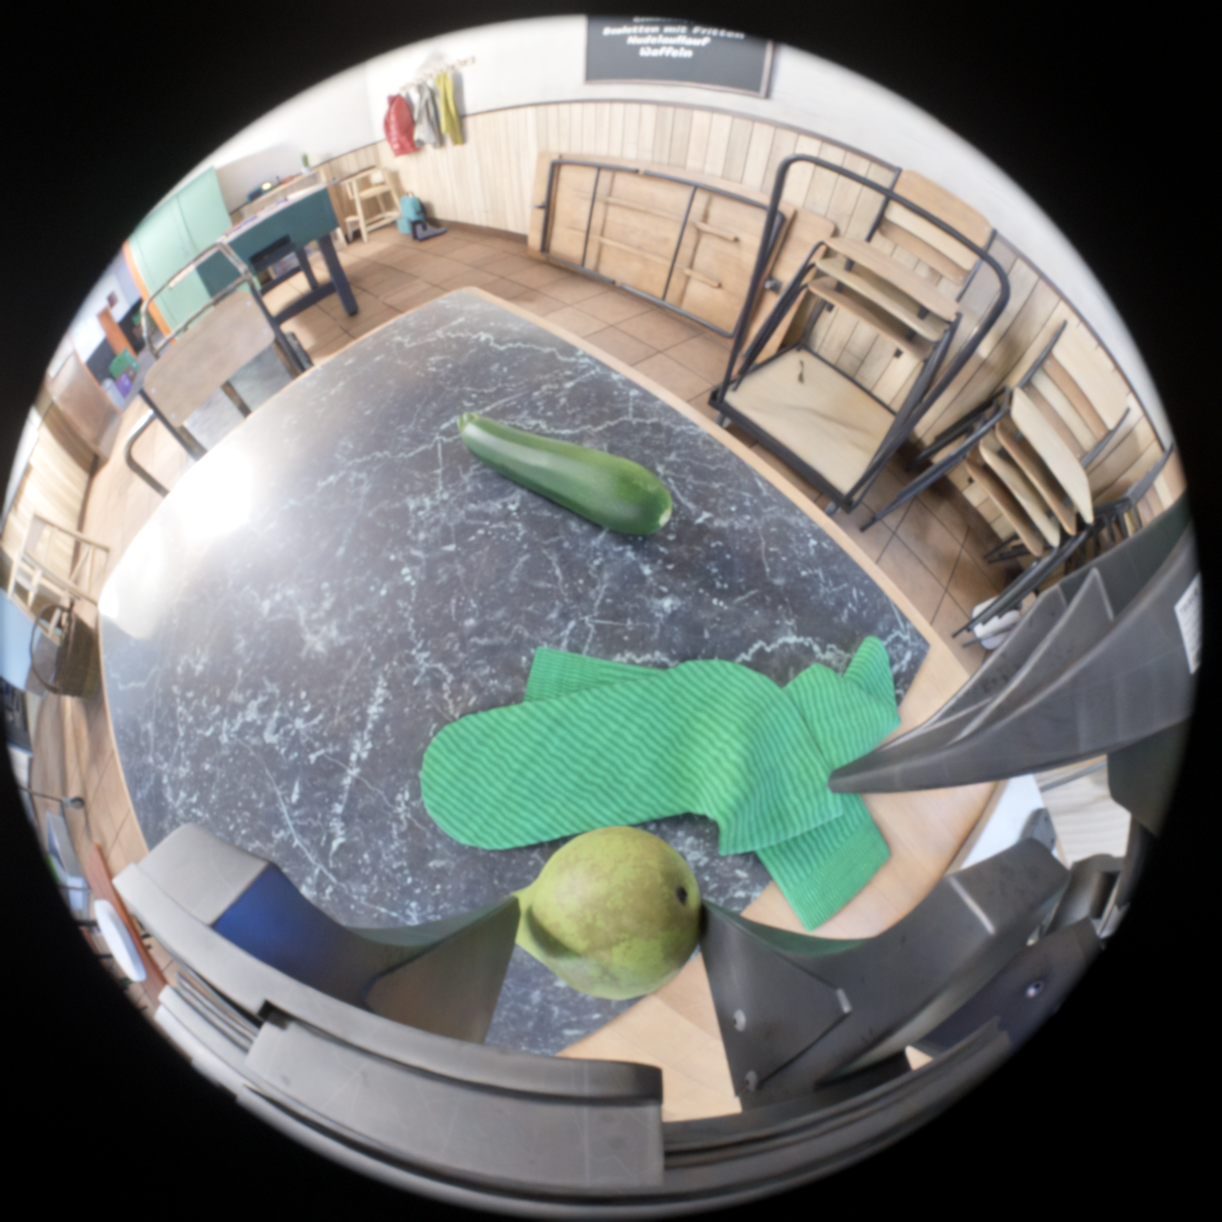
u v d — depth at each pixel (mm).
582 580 281
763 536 298
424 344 384
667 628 271
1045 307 395
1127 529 421
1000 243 366
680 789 227
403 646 261
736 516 304
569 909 94
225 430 962
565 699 244
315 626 264
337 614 268
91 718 817
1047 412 601
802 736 225
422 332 395
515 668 259
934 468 827
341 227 2202
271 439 336
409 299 1690
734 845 203
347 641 261
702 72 415
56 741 693
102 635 247
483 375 359
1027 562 1058
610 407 342
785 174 415
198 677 243
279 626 263
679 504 305
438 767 231
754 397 1166
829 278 781
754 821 206
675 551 291
